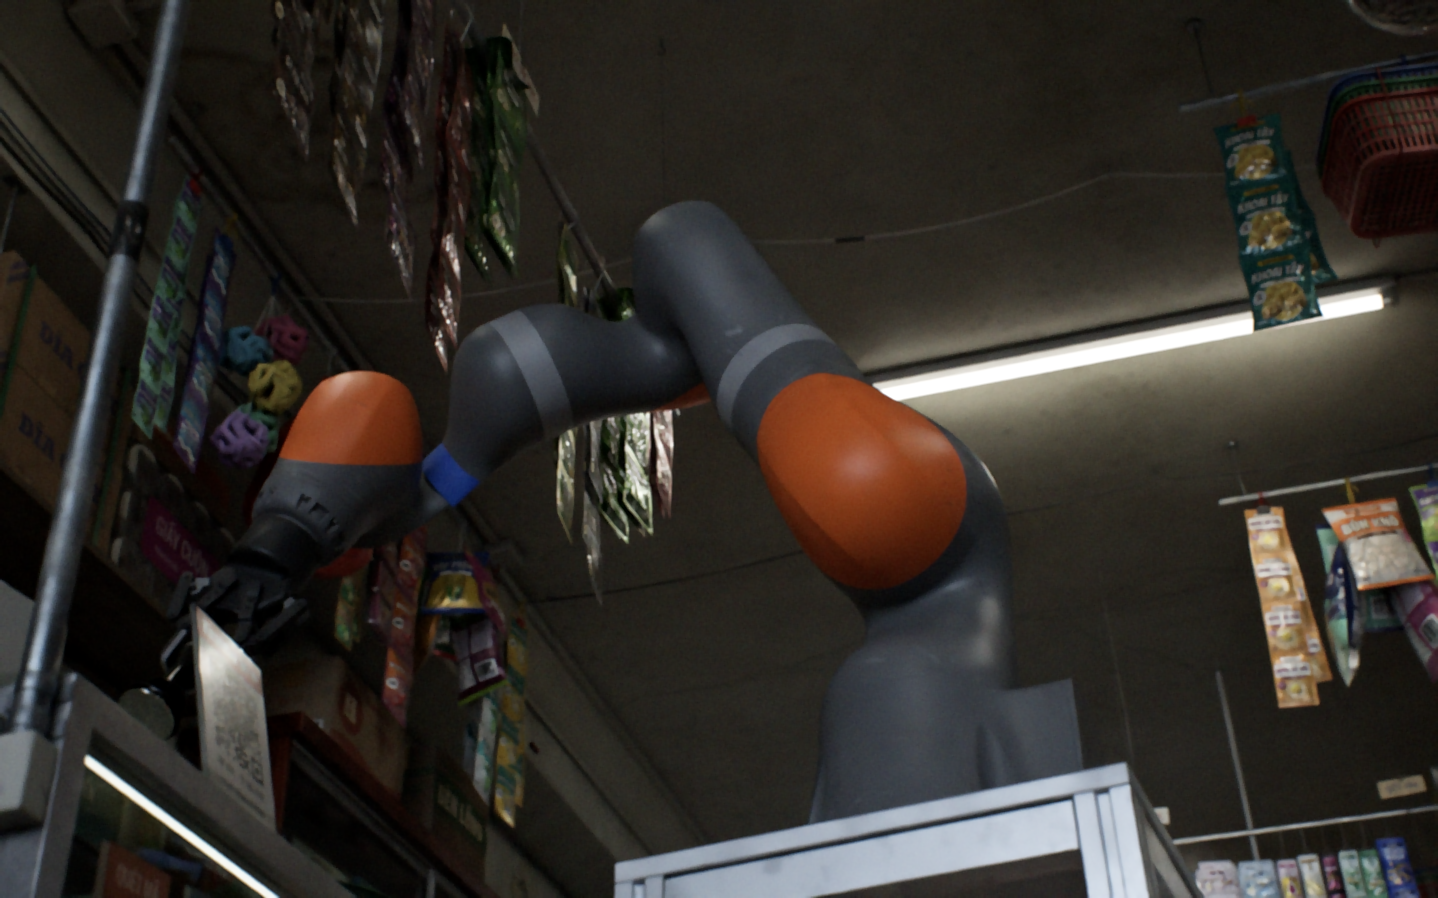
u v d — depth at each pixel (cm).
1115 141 361.4
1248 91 323.6
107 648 349.1
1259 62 345.1
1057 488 463.8
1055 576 500.0
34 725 102.9
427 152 357.9
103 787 353.8
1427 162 299.6
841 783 140.6
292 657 441.8
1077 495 466.8
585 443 237.4
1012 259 389.9
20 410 309.0
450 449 187.3
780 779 602.9
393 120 190.4
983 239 384.3
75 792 104.3
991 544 157.7
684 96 347.7
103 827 351.4
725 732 572.8
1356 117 299.5
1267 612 422.0
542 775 527.1
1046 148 362.4
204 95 343.7
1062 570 497.4
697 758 587.7
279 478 174.1
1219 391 431.6
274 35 166.2
